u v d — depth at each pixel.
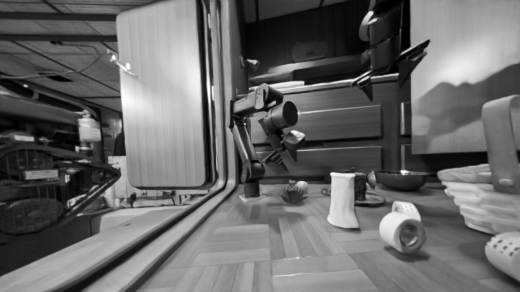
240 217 0.297
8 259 0.777
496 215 0.184
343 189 0.234
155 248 0.180
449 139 0.412
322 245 0.191
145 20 0.612
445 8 0.407
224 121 0.591
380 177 0.485
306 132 0.630
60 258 0.425
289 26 1.348
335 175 0.244
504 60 0.327
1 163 0.501
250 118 0.674
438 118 0.431
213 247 0.196
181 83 0.592
